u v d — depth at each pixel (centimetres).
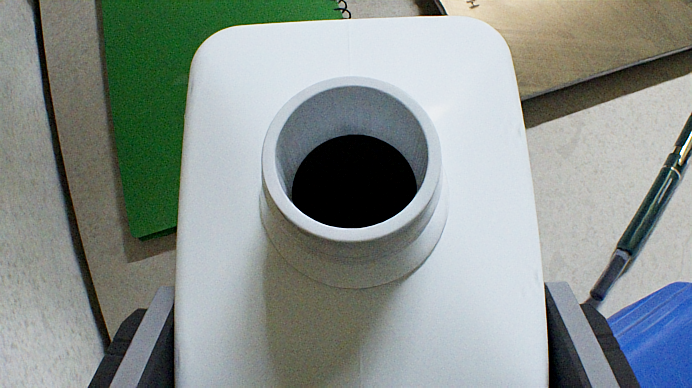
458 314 8.6
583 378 7.8
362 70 10.2
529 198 9.7
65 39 33.3
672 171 26.3
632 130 28.6
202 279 9.4
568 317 9.3
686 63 29.7
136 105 29.8
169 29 31.3
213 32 30.9
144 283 27.9
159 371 8.9
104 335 29.3
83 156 30.5
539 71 28.1
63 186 32.1
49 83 35.5
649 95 29.2
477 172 9.3
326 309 8.7
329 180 22.8
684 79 29.4
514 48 28.6
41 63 35.1
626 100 29.2
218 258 9.3
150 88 30.1
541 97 29.6
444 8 29.7
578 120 29.0
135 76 30.4
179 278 9.7
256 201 9.2
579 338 8.7
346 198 25.6
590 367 8.0
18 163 26.8
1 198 23.6
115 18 31.9
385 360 8.7
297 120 7.7
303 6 31.0
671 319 17.9
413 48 10.6
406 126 7.8
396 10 31.9
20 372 19.3
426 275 8.6
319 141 8.9
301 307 8.7
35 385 20.0
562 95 29.5
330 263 8.4
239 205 9.4
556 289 10.1
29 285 23.3
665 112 28.8
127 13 32.0
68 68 32.5
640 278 26.1
